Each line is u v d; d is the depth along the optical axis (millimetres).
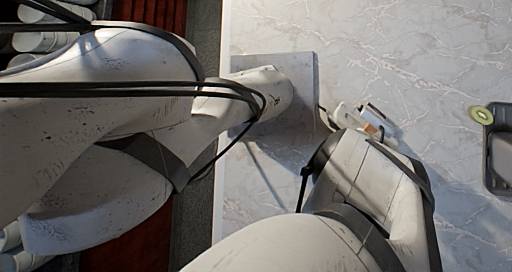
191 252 1213
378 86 558
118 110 156
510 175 441
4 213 102
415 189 221
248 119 388
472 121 543
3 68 816
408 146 534
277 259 70
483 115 510
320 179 251
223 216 512
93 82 119
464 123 542
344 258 84
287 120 536
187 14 1409
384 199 227
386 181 235
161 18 1219
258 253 71
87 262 843
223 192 521
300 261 72
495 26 581
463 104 549
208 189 1264
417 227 156
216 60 1384
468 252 497
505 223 506
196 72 246
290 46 576
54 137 120
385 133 407
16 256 675
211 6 1442
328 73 564
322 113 548
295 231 86
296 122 535
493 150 503
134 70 180
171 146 215
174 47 220
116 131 177
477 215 509
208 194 1260
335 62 568
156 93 154
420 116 545
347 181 237
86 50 169
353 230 105
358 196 233
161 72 200
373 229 110
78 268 800
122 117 158
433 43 575
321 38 579
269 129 532
